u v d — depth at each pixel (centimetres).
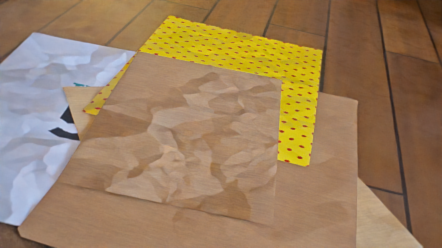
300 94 59.7
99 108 50.2
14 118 47.2
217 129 50.2
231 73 60.8
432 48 81.3
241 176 44.9
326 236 40.7
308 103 58.1
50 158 43.3
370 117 58.8
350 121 56.8
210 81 58.2
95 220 37.9
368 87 65.2
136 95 53.0
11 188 39.5
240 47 68.5
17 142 44.3
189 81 57.4
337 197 45.0
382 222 43.3
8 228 36.2
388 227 42.9
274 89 59.0
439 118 61.4
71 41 62.1
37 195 39.4
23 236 35.5
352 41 77.6
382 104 62.0
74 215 38.0
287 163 48.1
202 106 53.3
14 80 52.6
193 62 61.7
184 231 38.5
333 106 59.1
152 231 37.9
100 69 57.5
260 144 49.2
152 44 64.6
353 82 65.7
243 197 42.6
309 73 65.1
